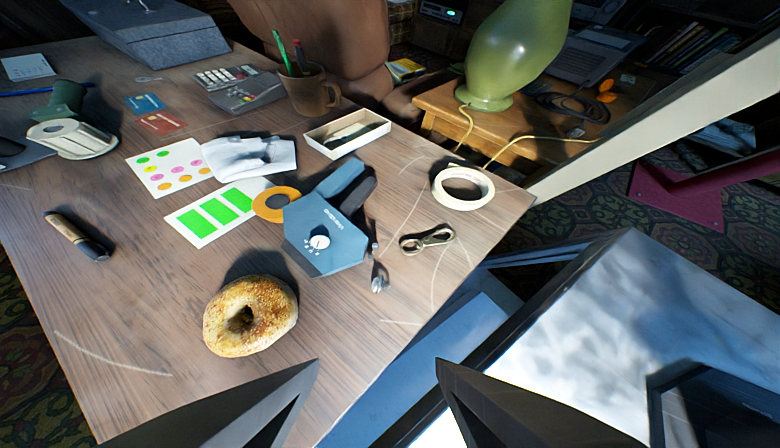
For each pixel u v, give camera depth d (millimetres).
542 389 223
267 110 444
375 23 484
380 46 542
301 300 249
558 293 286
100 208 297
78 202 300
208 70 516
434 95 555
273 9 500
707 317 274
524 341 246
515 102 562
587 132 508
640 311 273
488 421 61
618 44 540
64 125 318
